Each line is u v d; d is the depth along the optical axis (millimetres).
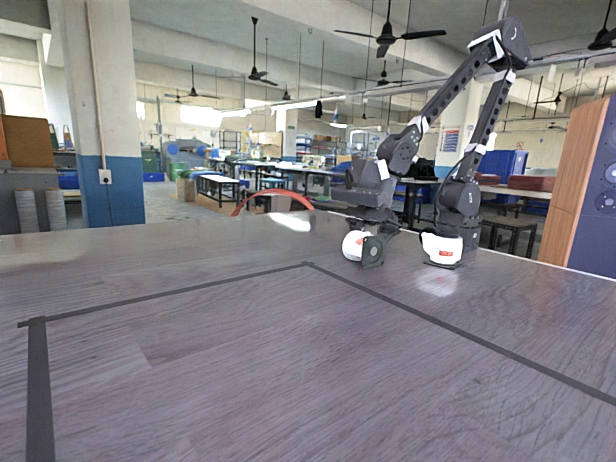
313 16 4339
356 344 441
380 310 543
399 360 412
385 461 275
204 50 6528
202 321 480
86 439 282
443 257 778
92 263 688
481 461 280
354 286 636
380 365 400
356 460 274
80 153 3053
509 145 11777
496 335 484
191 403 326
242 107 7395
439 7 4676
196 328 461
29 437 282
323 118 16756
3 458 263
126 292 562
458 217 897
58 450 271
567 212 1518
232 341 434
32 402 319
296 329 471
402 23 5279
